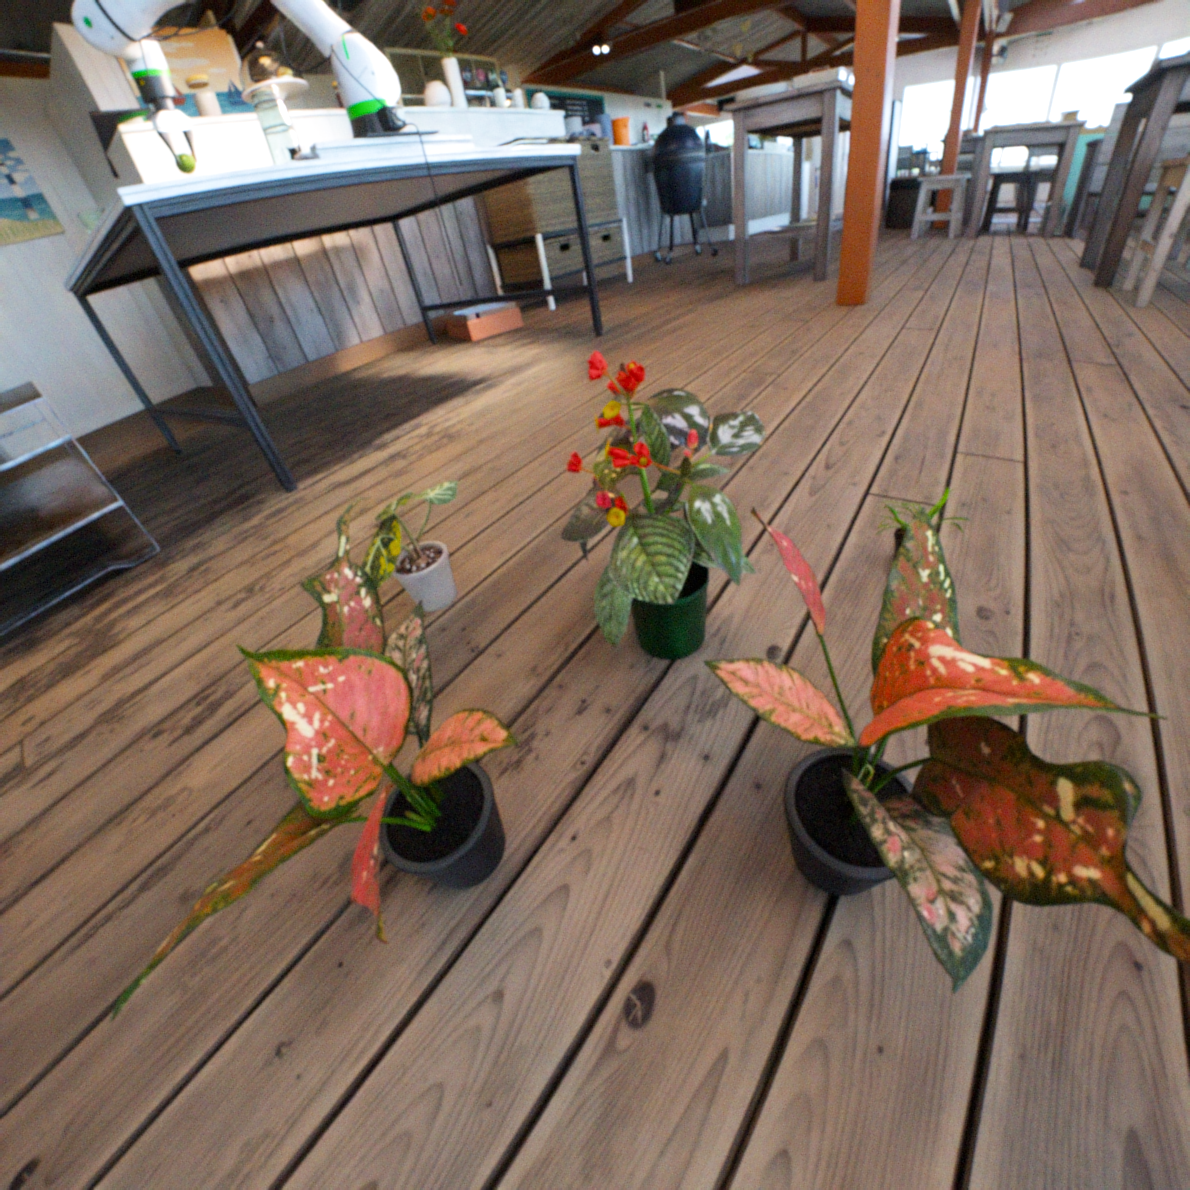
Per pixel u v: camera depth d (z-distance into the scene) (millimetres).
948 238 3502
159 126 1160
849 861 300
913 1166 229
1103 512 640
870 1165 233
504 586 734
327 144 1033
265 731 578
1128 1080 233
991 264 2363
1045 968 286
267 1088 300
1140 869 314
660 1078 284
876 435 932
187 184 843
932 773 232
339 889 412
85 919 411
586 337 2118
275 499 1205
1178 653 445
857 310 1808
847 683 499
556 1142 265
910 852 205
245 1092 298
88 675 738
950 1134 236
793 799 334
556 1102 281
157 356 3390
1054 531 626
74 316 2905
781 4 3852
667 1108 271
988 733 203
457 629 672
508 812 450
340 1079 302
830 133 2027
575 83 6334
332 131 2103
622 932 356
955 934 172
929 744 245
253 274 2087
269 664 295
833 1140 245
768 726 476
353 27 3425
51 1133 283
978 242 3156
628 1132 265
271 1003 344
